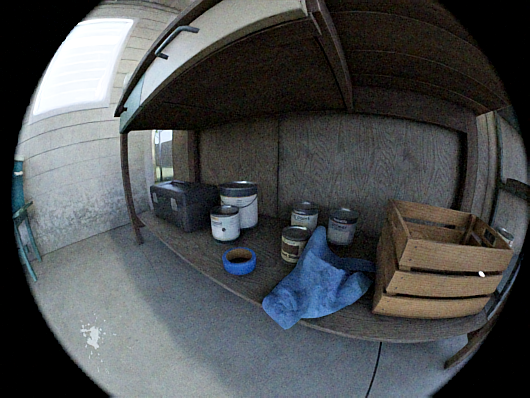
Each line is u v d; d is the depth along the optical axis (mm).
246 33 139
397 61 245
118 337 199
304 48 191
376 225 634
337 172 684
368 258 462
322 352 299
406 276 199
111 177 880
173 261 705
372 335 194
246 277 407
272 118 782
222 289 572
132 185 1066
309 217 609
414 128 455
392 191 570
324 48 179
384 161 564
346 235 531
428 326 145
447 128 354
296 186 802
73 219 558
